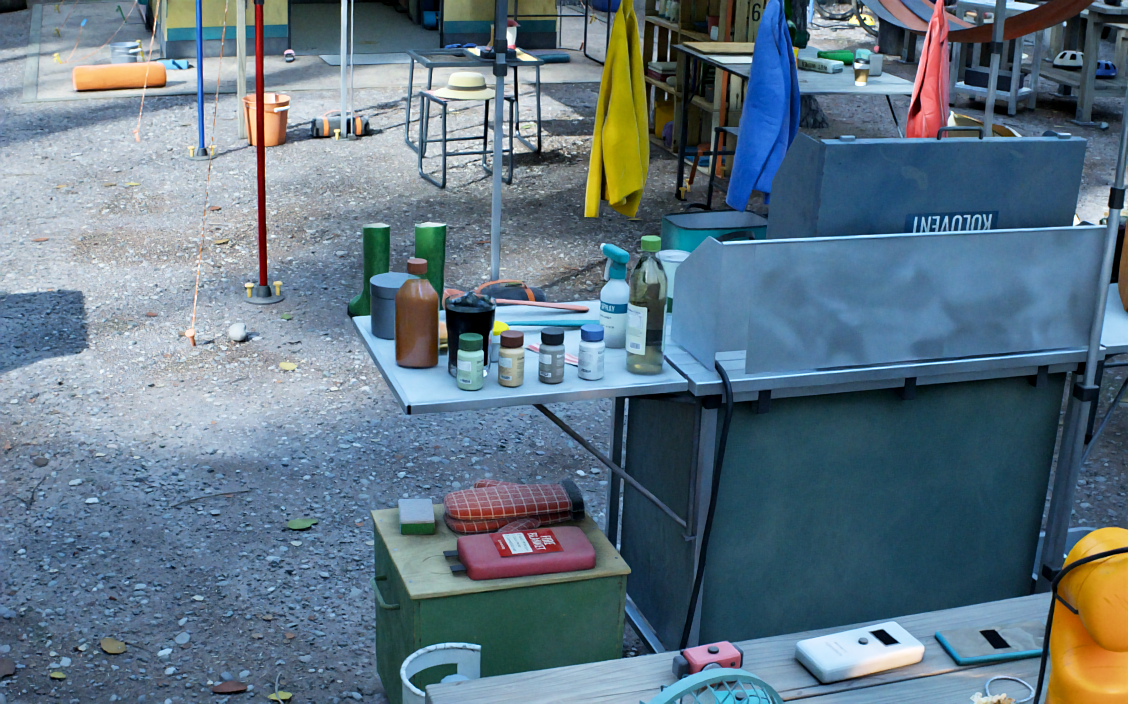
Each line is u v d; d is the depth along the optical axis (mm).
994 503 3047
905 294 2759
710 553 2863
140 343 5090
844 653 1783
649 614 3145
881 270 2725
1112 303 3240
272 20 10715
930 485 2976
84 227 6411
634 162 5491
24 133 8164
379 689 3174
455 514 2975
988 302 2825
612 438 3200
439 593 2760
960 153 2728
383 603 2878
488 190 7239
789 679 1773
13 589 3473
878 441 2897
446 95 7137
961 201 2770
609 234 6597
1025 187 2804
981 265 2791
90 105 8934
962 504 3020
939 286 2777
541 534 2911
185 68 10184
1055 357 2913
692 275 2751
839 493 2911
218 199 6925
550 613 2856
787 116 5556
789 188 2796
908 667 1805
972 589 3110
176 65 10167
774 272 2656
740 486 2831
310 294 5658
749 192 5605
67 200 6827
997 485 3033
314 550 3745
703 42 7018
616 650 2934
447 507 2995
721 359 2792
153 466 4172
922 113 5807
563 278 5957
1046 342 2903
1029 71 10172
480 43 11273
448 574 2821
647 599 3150
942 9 5681
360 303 5343
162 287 5668
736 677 1270
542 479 4202
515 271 6028
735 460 2808
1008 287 2829
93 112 8737
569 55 11024
